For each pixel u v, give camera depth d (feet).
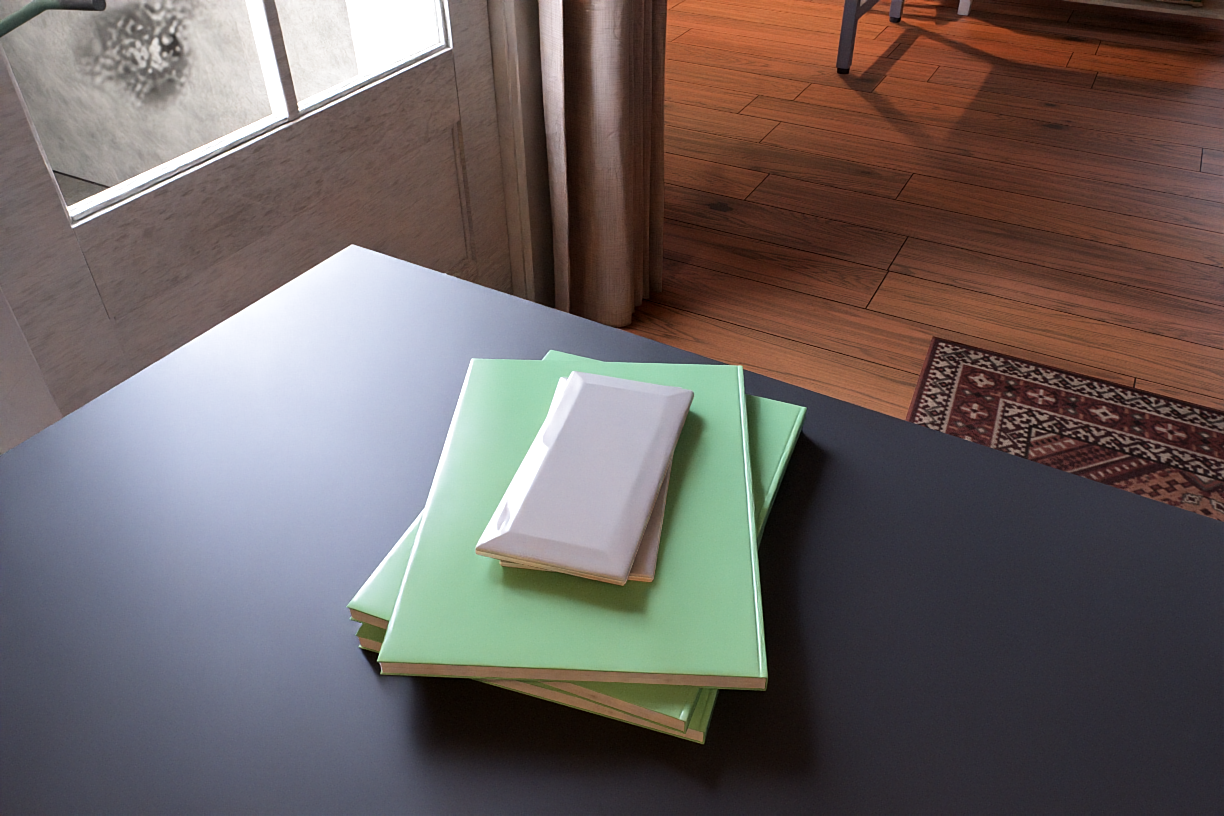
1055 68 11.138
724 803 1.267
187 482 1.775
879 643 1.473
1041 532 1.660
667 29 12.431
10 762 1.320
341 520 1.694
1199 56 11.451
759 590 1.443
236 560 1.619
